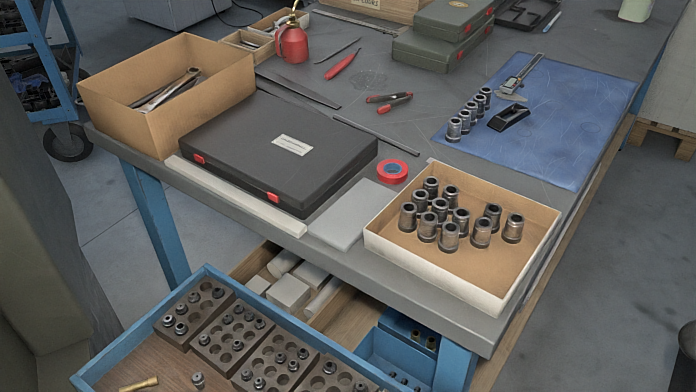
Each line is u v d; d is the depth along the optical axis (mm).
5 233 759
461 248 750
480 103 984
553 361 1560
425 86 1105
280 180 818
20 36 1916
